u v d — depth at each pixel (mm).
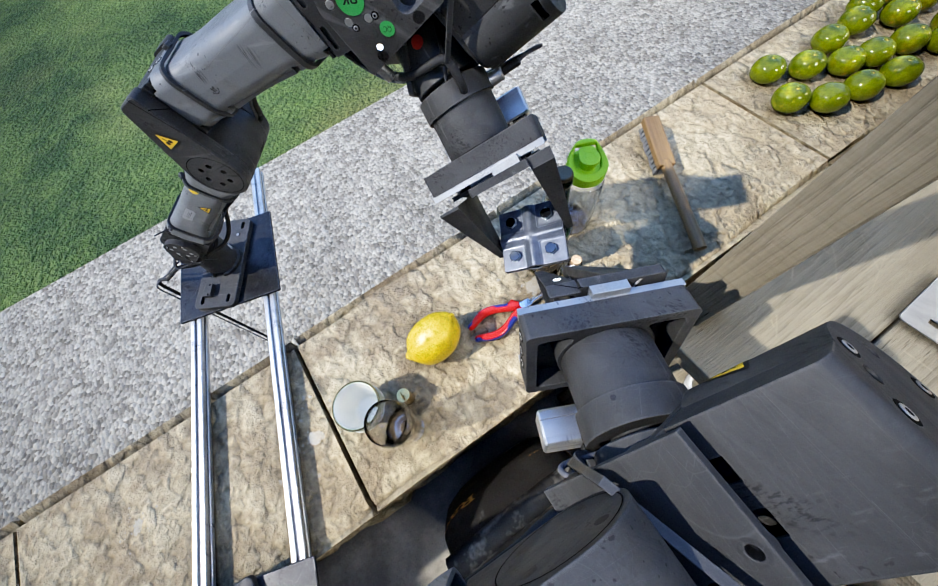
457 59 271
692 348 381
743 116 727
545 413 257
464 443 539
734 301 323
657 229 644
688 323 210
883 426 98
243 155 379
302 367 617
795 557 115
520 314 217
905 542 97
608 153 725
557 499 164
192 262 601
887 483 98
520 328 219
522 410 966
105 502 562
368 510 519
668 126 737
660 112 755
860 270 394
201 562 492
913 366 351
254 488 545
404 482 532
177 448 584
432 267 666
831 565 109
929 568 95
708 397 143
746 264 291
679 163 695
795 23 817
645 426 177
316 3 226
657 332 240
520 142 272
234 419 593
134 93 301
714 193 660
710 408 127
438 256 674
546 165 276
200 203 461
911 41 711
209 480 547
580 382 202
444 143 302
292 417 572
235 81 294
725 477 132
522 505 583
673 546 118
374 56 255
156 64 309
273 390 581
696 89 771
